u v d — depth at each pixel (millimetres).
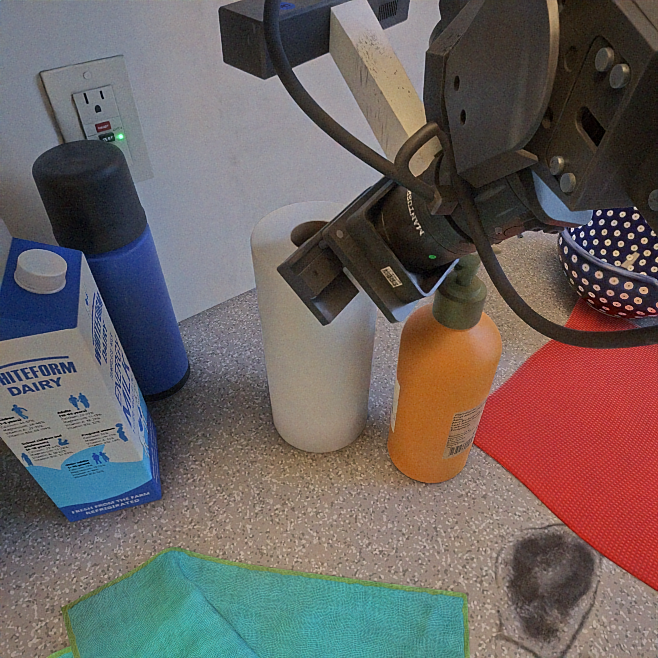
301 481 489
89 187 376
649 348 614
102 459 408
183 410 546
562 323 645
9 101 401
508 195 233
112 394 367
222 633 382
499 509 471
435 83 223
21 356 315
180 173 529
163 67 458
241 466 500
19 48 385
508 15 159
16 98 403
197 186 550
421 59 638
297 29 242
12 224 456
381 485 487
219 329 631
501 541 450
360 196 327
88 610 405
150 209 532
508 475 495
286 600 413
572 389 569
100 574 427
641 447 517
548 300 675
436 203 247
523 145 163
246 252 647
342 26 254
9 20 371
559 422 538
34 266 315
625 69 127
